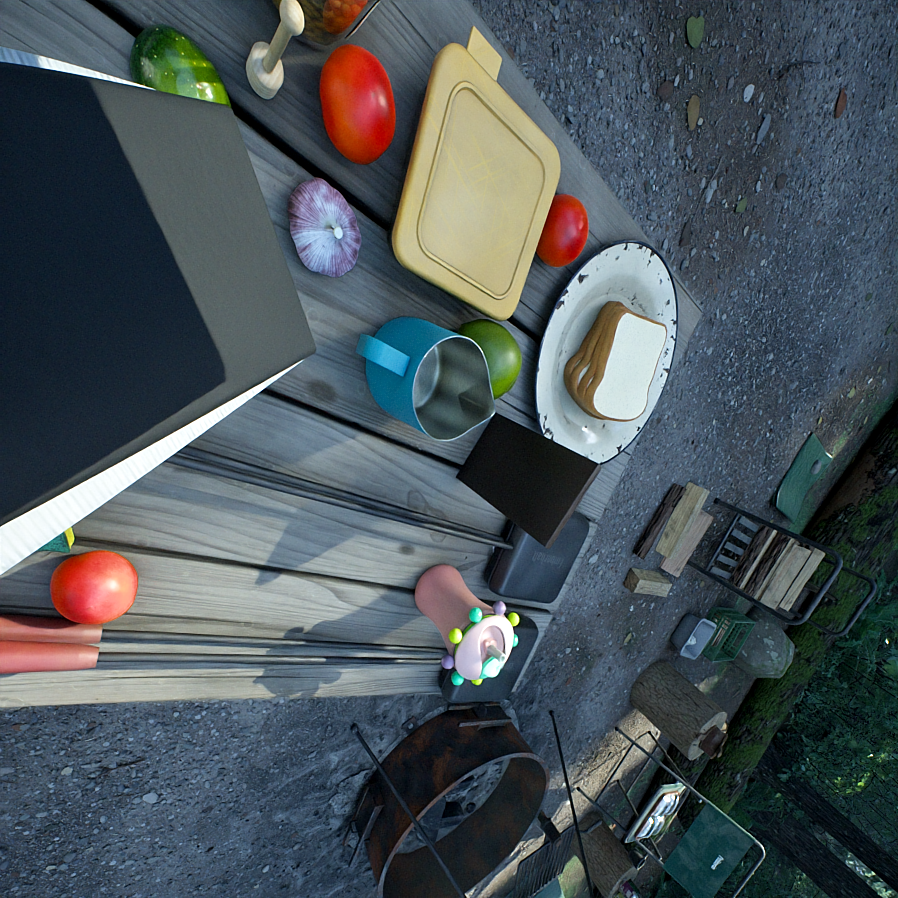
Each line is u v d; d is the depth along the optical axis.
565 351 0.553
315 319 0.397
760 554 2.474
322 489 0.450
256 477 0.385
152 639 0.425
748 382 2.120
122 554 0.396
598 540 2.026
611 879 3.170
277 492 0.444
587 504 0.704
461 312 0.465
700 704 2.644
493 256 0.403
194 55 0.284
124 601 0.372
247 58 0.311
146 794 1.357
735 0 1.279
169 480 0.390
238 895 1.762
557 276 0.506
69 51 0.273
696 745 2.621
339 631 0.556
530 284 0.492
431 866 2.222
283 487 0.400
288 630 0.517
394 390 0.385
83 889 1.388
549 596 0.680
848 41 1.552
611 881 3.166
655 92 1.264
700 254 1.611
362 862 2.123
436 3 0.352
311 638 0.538
